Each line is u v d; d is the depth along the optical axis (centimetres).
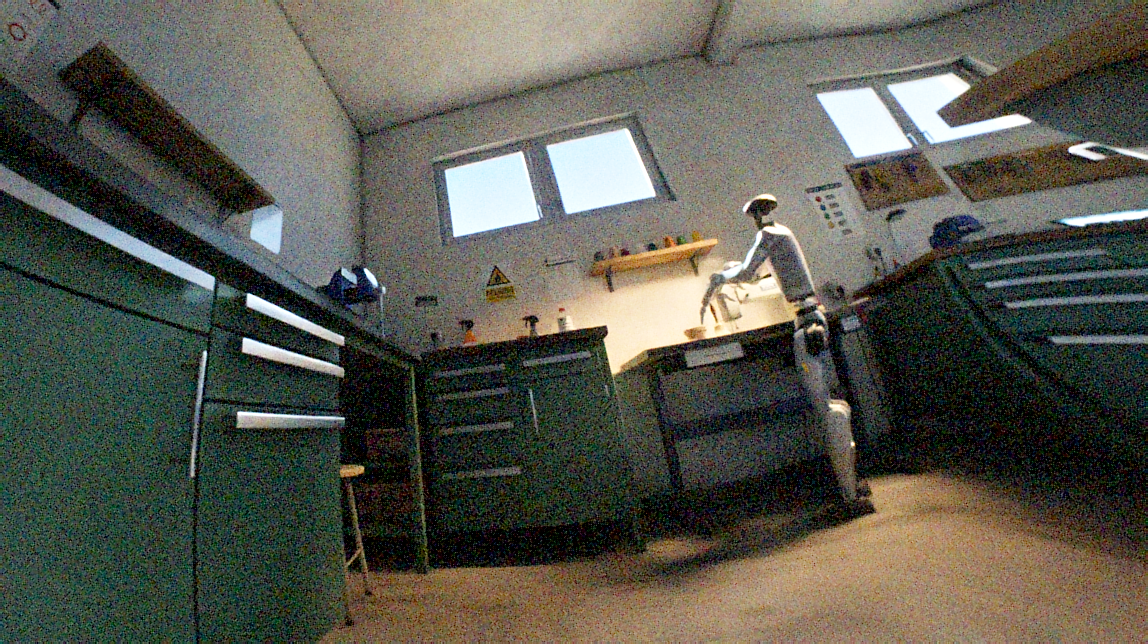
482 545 162.5
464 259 256.9
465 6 228.7
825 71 225.1
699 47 257.6
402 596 113.4
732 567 89.4
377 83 280.2
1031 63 32.0
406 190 293.2
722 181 223.5
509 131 286.3
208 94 145.2
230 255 64.6
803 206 201.0
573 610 89.8
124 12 106.5
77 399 36.1
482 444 152.7
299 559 65.2
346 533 147.6
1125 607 53.9
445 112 312.5
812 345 113.4
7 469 26.7
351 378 183.7
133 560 36.4
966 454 106.9
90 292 40.2
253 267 70.1
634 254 208.4
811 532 90.3
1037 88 32.5
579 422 145.2
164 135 109.9
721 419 159.4
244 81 171.5
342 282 111.3
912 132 191.6
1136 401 87.5
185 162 122.2
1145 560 63.9
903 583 55.1
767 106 231.3
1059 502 78.8
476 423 156.6
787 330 137.3
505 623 88.6
